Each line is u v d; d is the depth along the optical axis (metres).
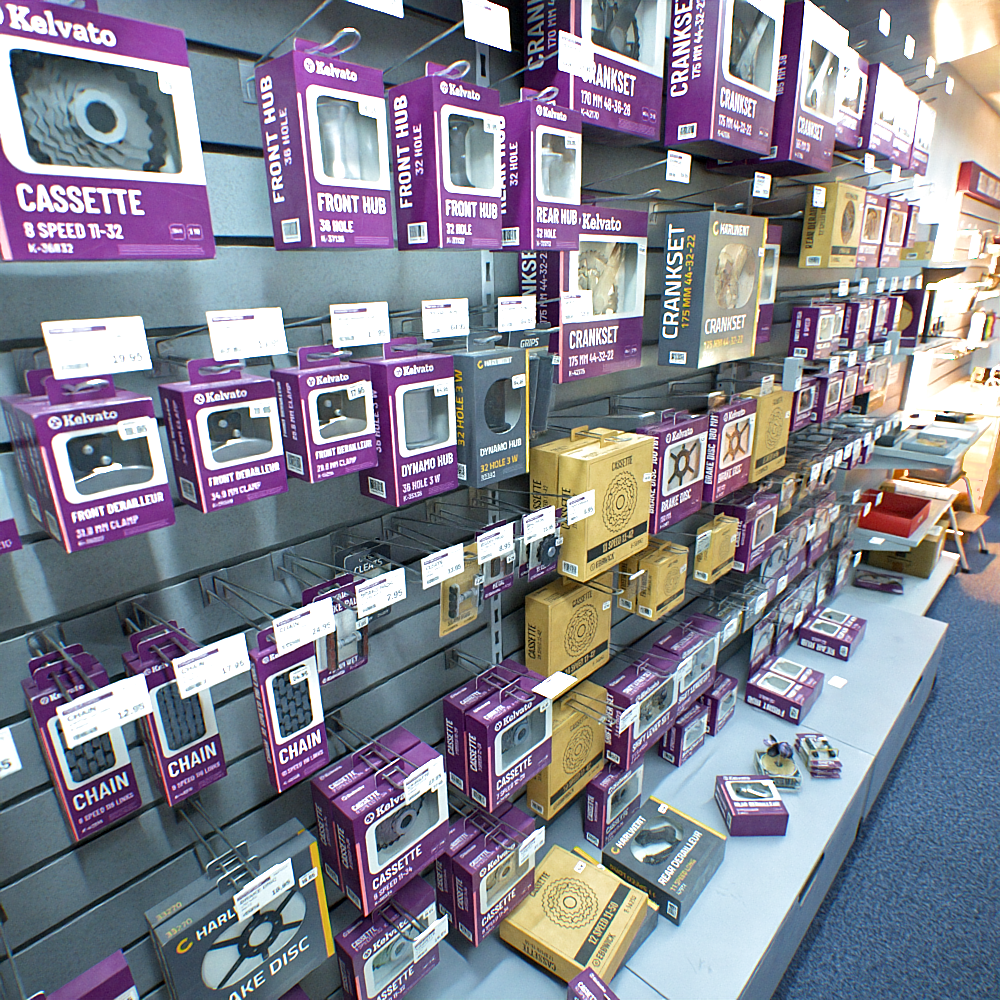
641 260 1.201
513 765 1.132
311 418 0.695
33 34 0.469
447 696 1.126
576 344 1.115
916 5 1.648
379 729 1.121
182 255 0.579
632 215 1.151
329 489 0.940
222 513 0.830
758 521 1.764
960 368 4.723
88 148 0.522
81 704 0.531
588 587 1.309
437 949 1.148
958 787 2.122
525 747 1.242
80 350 0.475
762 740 1.910
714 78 1.081
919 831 1.960
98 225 0.527
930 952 1.603
